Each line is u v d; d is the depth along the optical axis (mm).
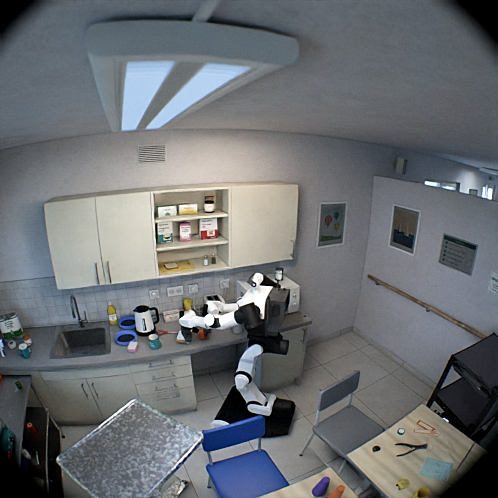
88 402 1923
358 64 523
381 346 3270
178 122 1807
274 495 1029
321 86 778
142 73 431
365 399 2513
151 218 2071
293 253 2568
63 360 1781
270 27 381
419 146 2514
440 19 227
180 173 2361
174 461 1082
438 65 399
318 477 1124
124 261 2047
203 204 2478
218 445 1423
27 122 937
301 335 2596
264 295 1919
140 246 2069
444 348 2381
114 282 2054
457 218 2223
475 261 2060
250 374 2136
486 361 1396
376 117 1231
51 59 381
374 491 1407
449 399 1559
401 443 1180
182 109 867
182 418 2342
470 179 4389
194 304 2724
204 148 2380
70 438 1814
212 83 555
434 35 282
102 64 335
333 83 725
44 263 2062
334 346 3476
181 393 2255
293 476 1707
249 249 2434
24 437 1303
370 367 3005
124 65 359
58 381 1774
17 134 1176
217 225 2561
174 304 2642
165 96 636
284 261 3009
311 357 3289
